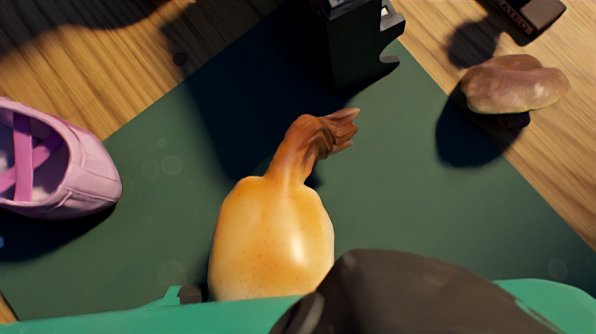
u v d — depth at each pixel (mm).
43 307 344
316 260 215
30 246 351
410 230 335
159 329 169
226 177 349
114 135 360
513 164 340
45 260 349
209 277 220
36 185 352
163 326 171
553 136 341
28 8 382
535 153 340
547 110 344
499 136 343
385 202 339
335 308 75
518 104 301
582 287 322
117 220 350
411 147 343
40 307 344
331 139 284
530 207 332
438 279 77
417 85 350
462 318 62
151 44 372
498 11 357
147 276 342
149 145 357
